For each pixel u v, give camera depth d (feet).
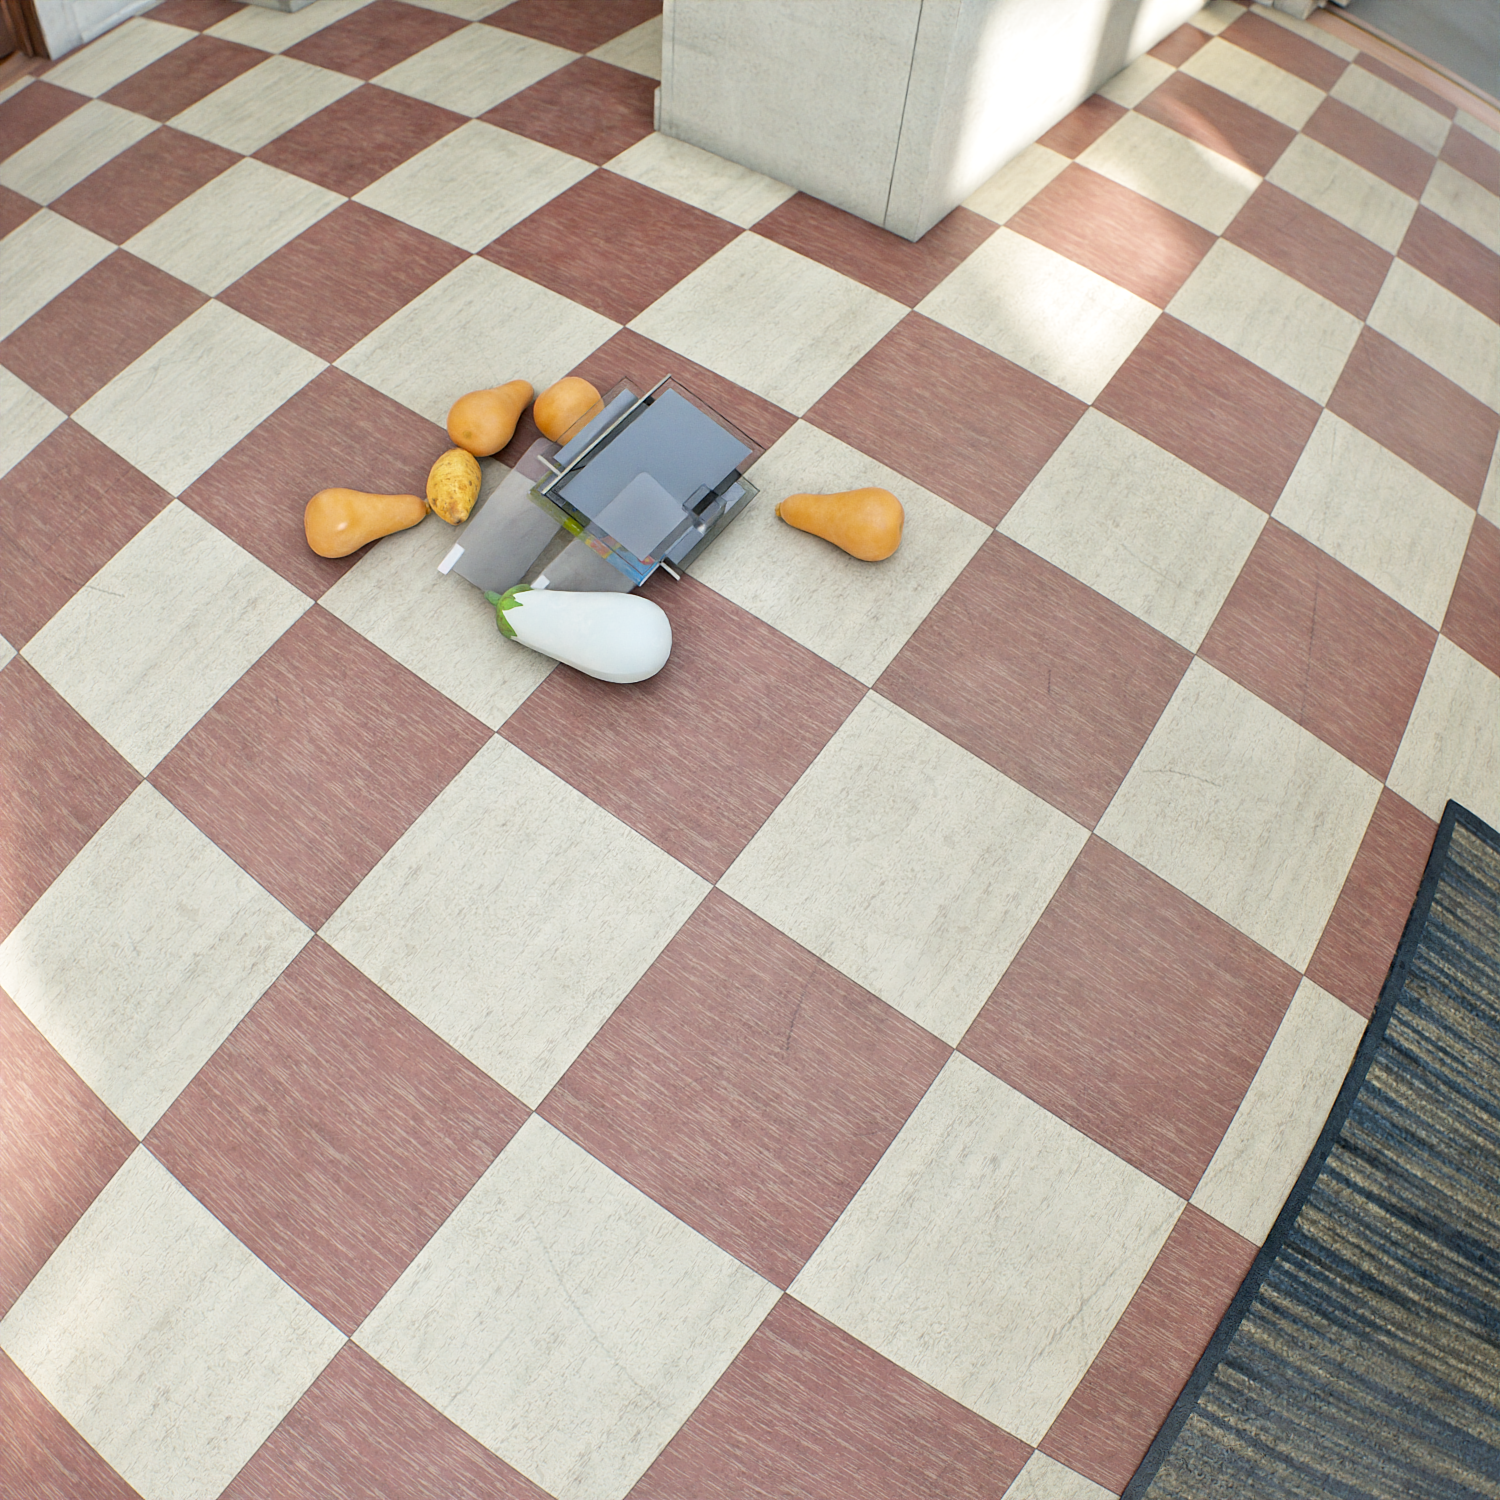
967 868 3.267
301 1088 2.879
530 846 3.224
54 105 4.987
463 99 4.868
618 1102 2.927
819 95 4.134
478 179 4.555
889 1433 2.577
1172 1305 2.738
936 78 3.775
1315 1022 3.104
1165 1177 2.895
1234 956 3.186
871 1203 2.844
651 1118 2.913
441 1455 2.485
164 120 4.838
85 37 5.311
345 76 4.986
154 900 3.075
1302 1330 2.685
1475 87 6.103
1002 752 3.436
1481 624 3.810
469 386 3.977
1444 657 3.724
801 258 4.380
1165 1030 3.080
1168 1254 2.801
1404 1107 2.975
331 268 4.265
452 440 3.723
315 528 3.447
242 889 3.111
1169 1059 3.043
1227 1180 2.894
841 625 3.600
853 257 4.403
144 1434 2.413
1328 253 4.769
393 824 3.227
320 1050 2.929
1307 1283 2.745
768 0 3.878
